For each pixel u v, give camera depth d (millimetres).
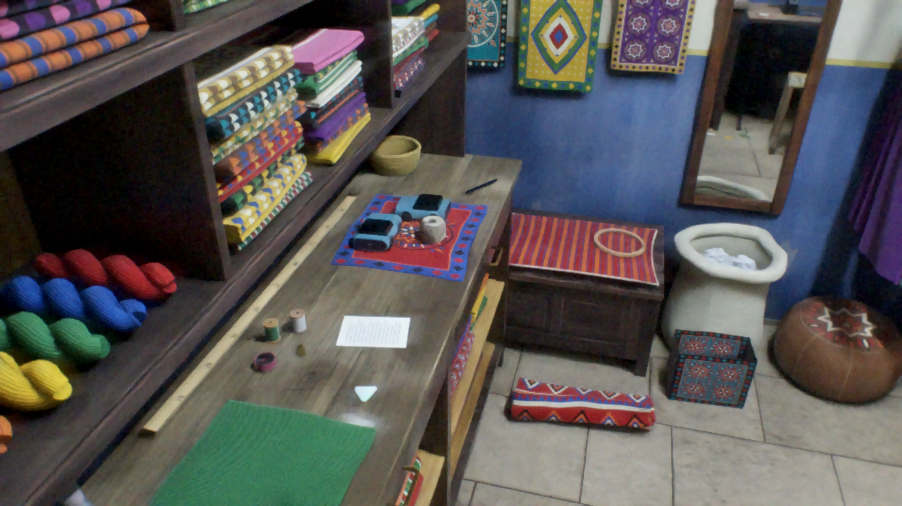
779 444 2390
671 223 2873
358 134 1393
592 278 2535
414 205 1918
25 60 607
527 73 2662
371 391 1344
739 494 2205
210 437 1245
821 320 2599
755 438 2410
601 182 2859
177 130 830
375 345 1470
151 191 889
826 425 2463
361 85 1381
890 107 2294
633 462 2315
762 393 2602
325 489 1149
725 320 2589
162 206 897
